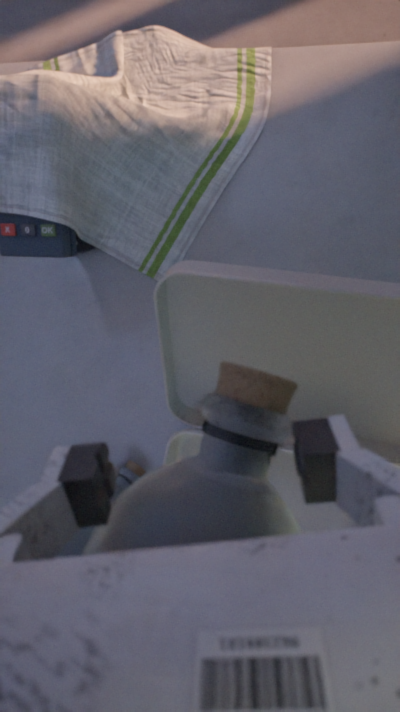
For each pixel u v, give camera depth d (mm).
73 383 588
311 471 119
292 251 562
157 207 600
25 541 111
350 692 62
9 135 473
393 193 551
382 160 559
